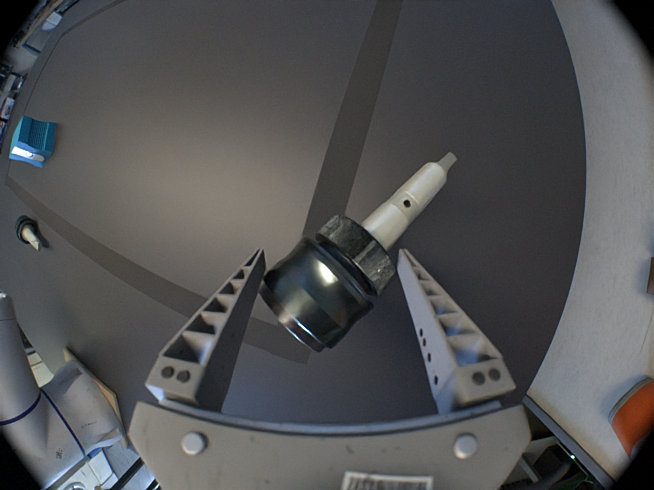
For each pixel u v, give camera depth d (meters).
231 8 0.238
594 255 0.477
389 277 0.134
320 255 0.122
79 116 0.265
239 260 0.249
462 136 0.228
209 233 0.250
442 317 0.082
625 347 0.259
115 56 0.255
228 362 0.079
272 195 0.244
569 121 0.211
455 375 0.060
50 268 0.283
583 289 0.501
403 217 0.146
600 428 0.215
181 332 0.074
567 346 0.497
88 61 0.262
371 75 0.231
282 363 0.251
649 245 0.242
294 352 0.249
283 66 0.237
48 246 0.281
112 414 0.263
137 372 0.270
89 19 0.263
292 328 0.115
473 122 0.226
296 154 0.241
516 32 0.208
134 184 0.256
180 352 0.072
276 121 0.241
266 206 0.245
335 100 0.236
